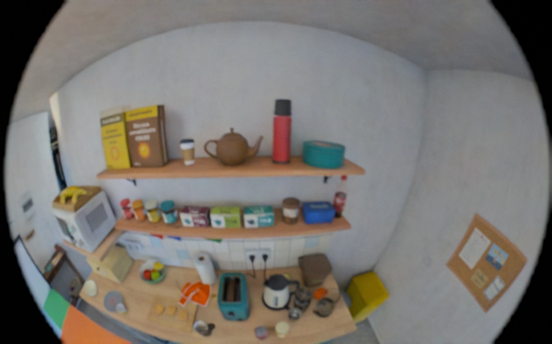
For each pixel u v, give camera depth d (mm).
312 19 533
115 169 575
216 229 726
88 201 523
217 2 379
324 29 615
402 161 950
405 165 967
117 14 197
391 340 777
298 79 705
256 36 603
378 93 768
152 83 599
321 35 628
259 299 861
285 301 794
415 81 755
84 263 998
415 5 213
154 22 383
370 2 311
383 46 640
